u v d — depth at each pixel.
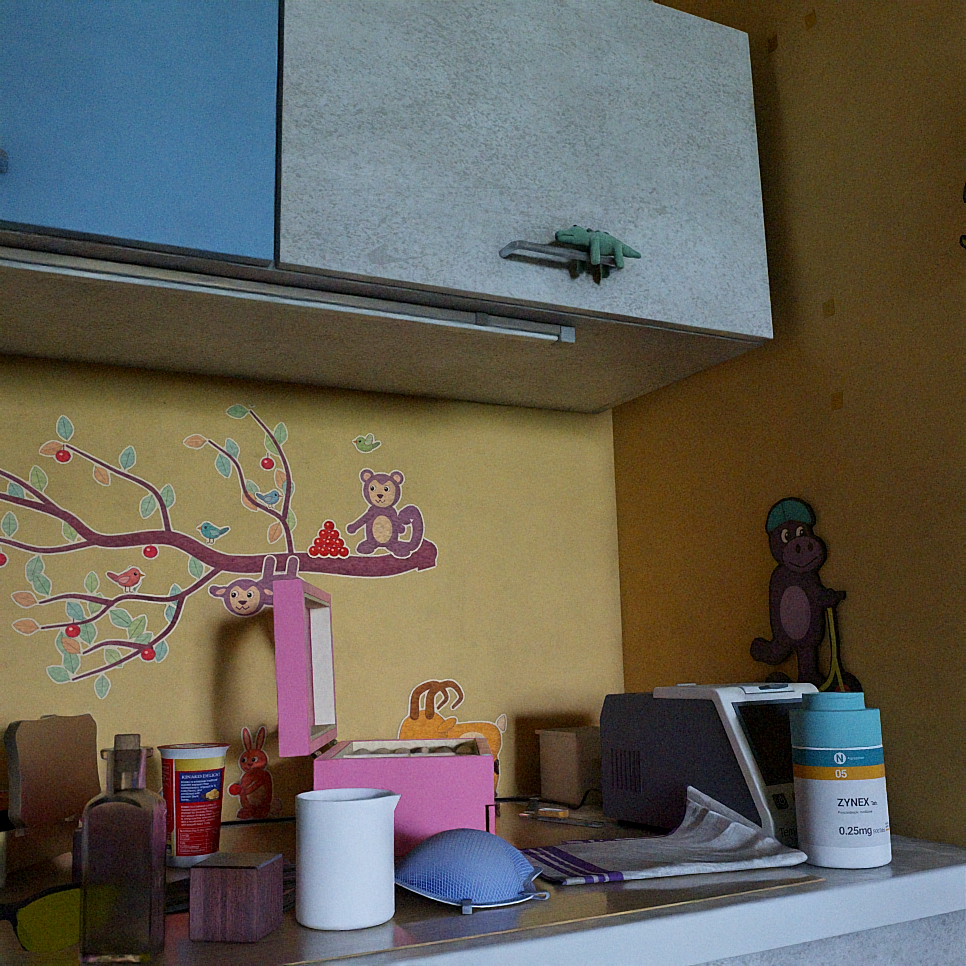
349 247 0.962
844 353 1.131
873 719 0.893
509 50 1.087
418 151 1.014
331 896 0.704
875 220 1.099
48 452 1.181
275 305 0.984
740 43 1.249
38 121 0.851
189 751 0.942
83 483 1.194
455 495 1.410
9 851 0.866
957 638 0.977
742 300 1.177
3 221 0.828
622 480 1.516
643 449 1.472
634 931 0.710
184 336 1.127
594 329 1.137
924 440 1.026
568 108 1.109
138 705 1.180
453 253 1.013
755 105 1.289
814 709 0.910
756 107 1.287
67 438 1.193
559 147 1.095
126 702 1.175
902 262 1.063
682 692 1.050
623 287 1.102
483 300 1.042
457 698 1.358
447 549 1.391
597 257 1.032
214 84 0.928
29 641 1.139
